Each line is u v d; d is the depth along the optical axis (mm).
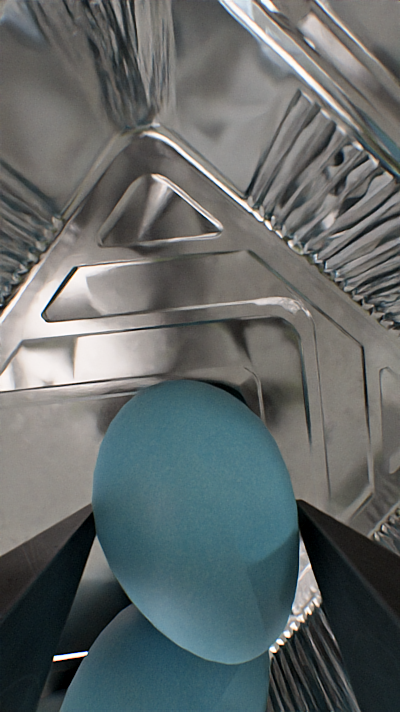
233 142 85
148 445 64
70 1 63
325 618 121
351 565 55
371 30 56
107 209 100
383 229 79
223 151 90
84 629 124
